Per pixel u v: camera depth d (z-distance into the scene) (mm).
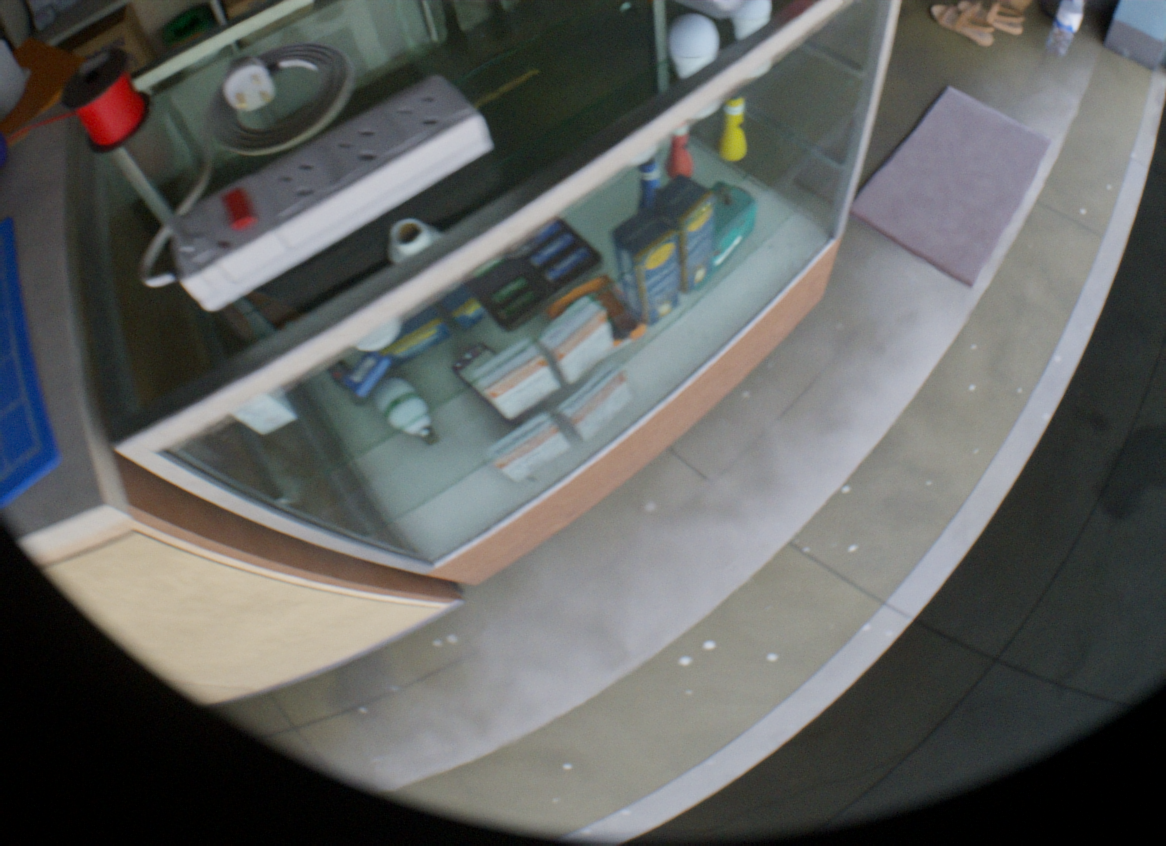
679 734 425
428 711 415
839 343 1116
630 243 619
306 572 317
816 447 924
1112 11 1995
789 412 995
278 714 293
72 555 121
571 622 630
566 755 374
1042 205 1345
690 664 558
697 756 380
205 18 1490
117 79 400
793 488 855
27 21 1053
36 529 94
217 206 323
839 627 595
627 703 485
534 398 600
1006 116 1620
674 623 633
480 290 736
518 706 461
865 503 808
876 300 1194
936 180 1459
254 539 289
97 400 219
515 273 762
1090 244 1214
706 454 931
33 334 222
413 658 514
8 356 192
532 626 615
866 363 1068
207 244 294
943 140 1573
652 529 800
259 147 415
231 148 413
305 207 333
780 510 819
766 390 1041
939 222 1345
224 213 319
